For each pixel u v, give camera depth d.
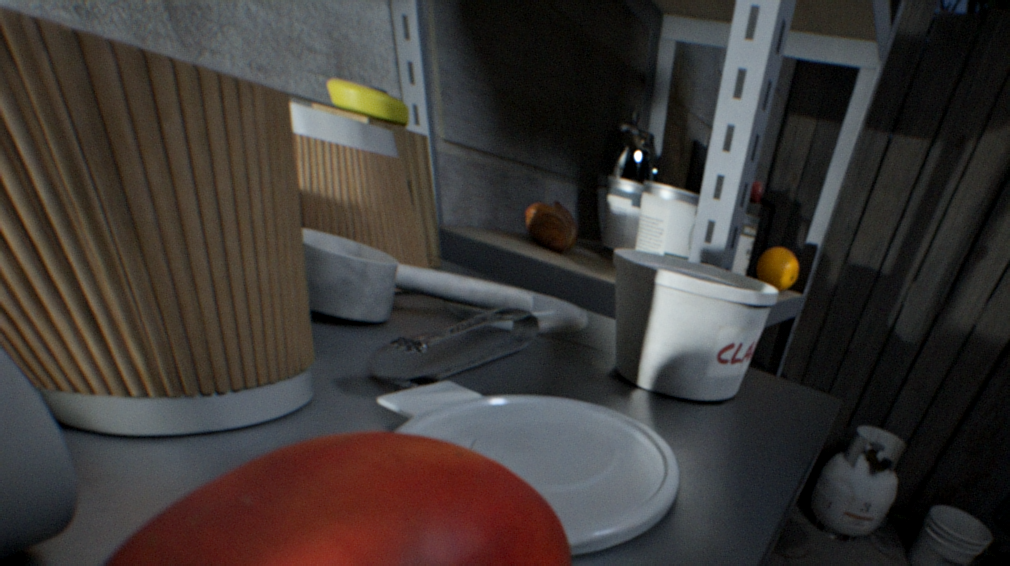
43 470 0.087
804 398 0.355
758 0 0.333
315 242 0.270
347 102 0.350
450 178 0.585
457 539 0.063
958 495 1.874
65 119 0.099
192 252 0.125
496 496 0.073
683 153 1.057
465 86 0.555
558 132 0.709
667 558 0.153
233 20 0.371
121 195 0.111
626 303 0.267
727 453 0.236
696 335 0.259
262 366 0.155
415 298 0.348
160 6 0.337
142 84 0.104
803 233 1.711
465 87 0.556
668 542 0.161
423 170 0.404
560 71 0.668
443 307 0.345
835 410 0.346
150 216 0.116
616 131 0.702
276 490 0.058
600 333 0.383
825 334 1.839
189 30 0.353
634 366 0.284
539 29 0.612
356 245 0.283
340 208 0.301
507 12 0.565
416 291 0.290
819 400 0.360
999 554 1.981
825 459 2.084
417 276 0.284
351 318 0.263
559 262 0.532
